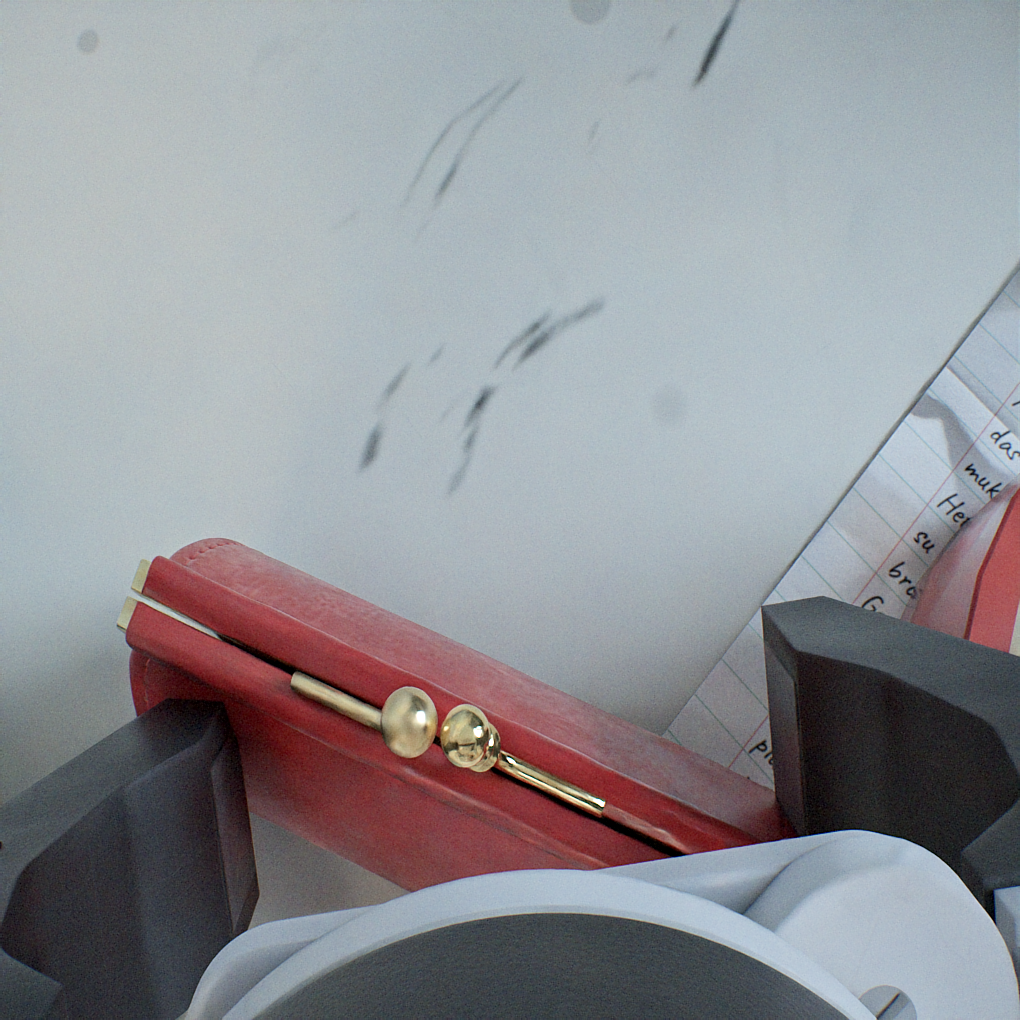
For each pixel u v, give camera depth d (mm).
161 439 237
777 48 246
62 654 230
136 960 147
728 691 221
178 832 153
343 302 240
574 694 223
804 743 156
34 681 229
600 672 223
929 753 137
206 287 242
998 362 230
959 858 134
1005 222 236
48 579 233
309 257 242
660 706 222
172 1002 152
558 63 248
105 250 245
